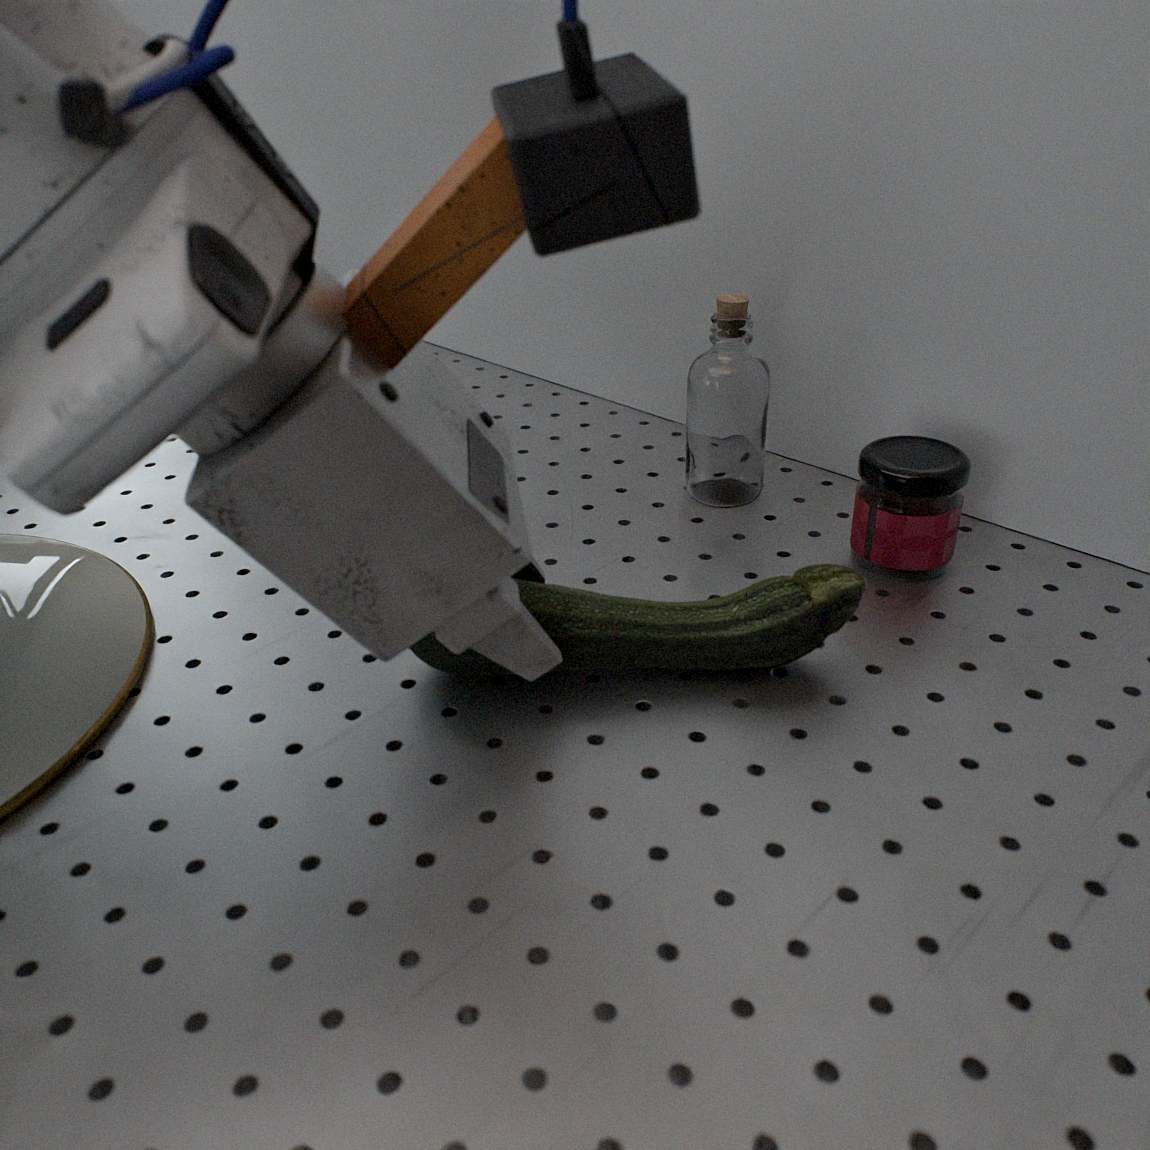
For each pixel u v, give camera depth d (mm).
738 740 346
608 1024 254
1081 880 288
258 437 273
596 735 352
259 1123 235
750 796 322
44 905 294
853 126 442
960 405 459
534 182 252
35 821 324
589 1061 245
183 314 208
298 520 289
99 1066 249
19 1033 258
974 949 269
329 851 308
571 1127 232
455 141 631
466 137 622
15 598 411
